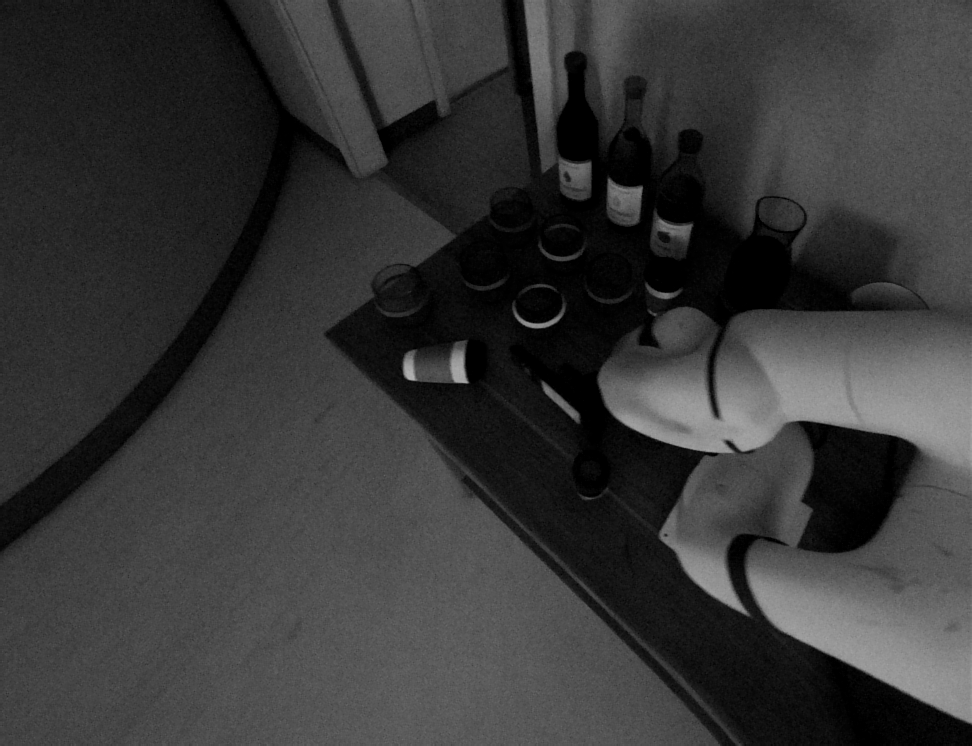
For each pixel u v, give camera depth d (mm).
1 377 1390
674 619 660
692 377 396
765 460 493
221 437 1651
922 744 609
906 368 313
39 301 1409
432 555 1469
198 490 1562
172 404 1712
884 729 611
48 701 1351
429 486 1575
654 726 1273
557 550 702
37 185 1385
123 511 1538
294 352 1828
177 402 1716
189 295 1772
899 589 301
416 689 1304
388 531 1502
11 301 1371
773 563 371
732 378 382
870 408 334
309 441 1647
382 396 1739
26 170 1370
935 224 788
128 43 1601
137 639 1384
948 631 285
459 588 1424
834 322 366
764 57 798
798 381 368
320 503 1542
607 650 1352
